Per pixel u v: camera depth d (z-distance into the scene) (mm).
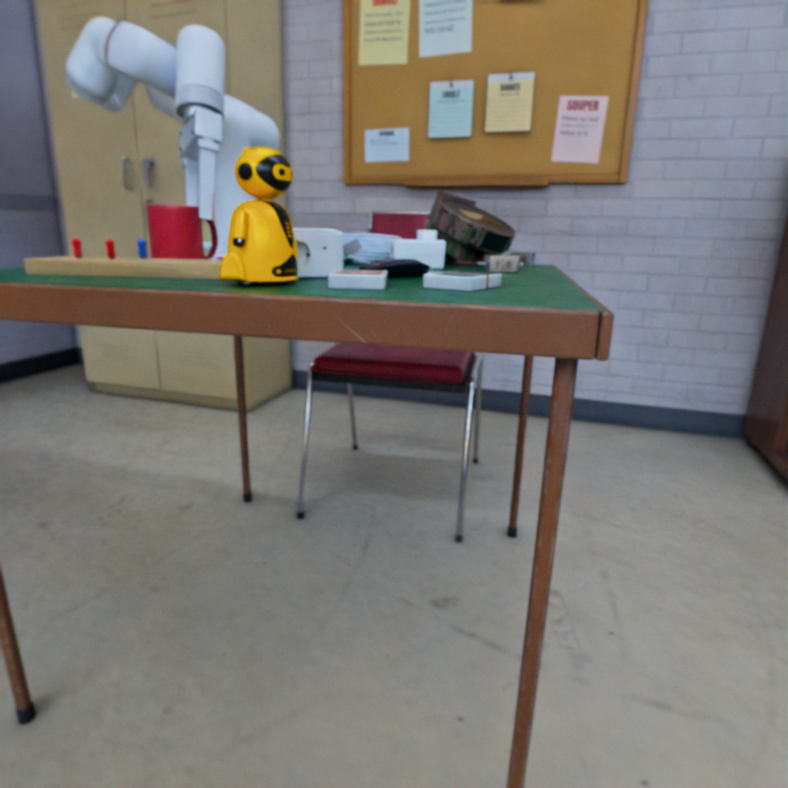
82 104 2204
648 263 2125
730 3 1833
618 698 923
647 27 1925
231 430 2153
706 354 2144
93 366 2552
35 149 2776
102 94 1035
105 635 1043
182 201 2178
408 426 2244
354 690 932
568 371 509
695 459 1959
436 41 2139
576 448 2043
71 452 1902
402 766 796
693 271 2083
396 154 2301
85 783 756
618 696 927
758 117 1893
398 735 847
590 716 886
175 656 996
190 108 832
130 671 958
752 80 1871
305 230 710
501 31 2061
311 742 832
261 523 1468
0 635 797
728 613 1140
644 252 2119
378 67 2232
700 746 832
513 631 1081
